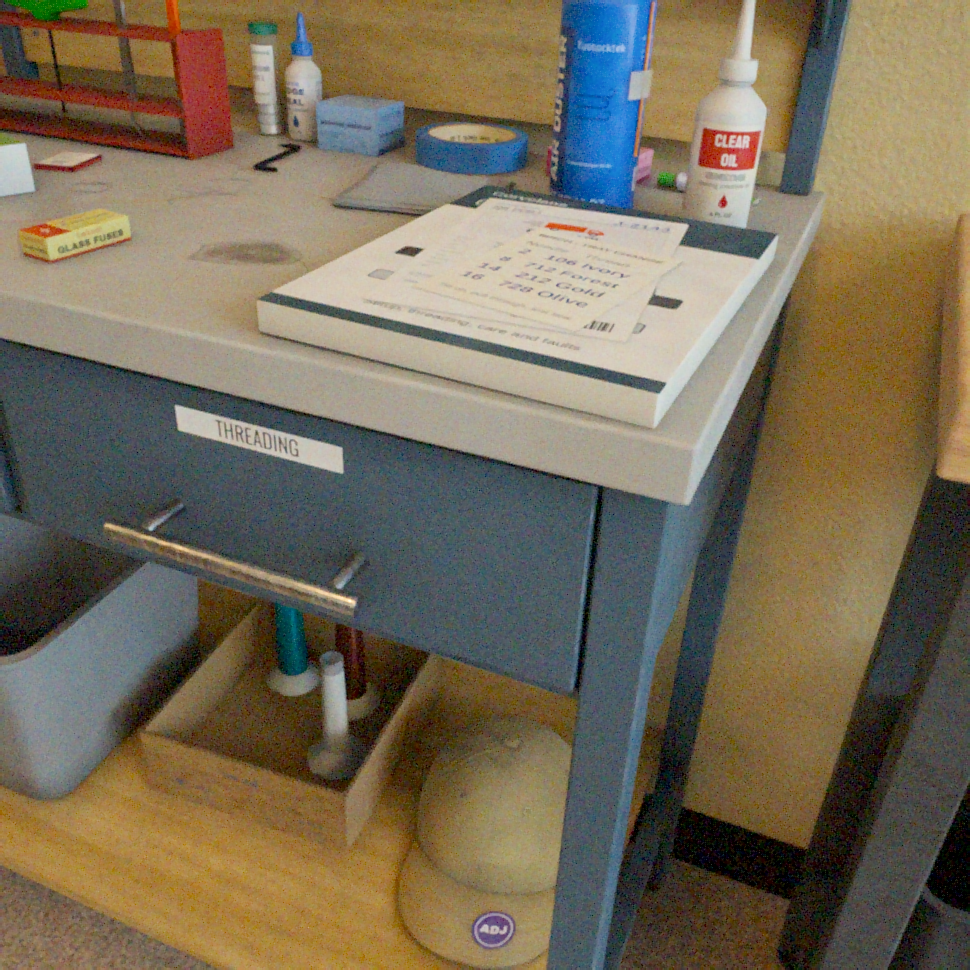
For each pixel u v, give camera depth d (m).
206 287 0.560
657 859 1.213
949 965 0.745
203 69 0.804
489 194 0.685
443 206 0.653
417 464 0.498
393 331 0.464
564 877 0.615
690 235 0.622
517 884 0.922
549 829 0.920
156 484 0.587
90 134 0.863
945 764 0.608
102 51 1.008
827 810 1.020
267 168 0.795
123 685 1.066
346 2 0.879
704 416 0.441
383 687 1.177
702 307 0.511
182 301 0.539
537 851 0.917
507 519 0.491
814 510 0.976
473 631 0.539
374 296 0.501
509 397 0.450
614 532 0.472
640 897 0.978
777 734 1.131
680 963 1.168
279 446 0.530
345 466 0.519
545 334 0.470
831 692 1.073
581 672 0.526
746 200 0.678
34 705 0.937
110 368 0.556
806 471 0.960
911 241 0.822
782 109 0.777
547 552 0.491
